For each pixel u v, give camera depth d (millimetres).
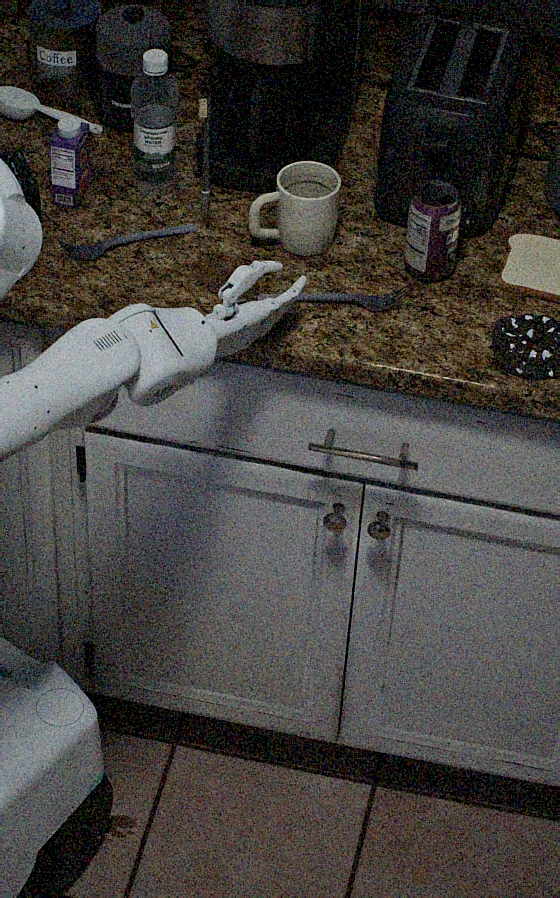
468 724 2934
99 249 2567
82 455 2713
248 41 2492
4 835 2644
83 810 2814
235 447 2631
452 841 3054
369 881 2996
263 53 2500
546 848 3050
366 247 2605
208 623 2903
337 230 2627
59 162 2586
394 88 2535
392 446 2568
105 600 2906
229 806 3082
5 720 2709
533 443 2511
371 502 2647
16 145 2729
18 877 2702
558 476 2541
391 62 2871
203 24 2895
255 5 2449
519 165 2747
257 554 2777
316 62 2702
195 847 3026
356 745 3015
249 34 2484
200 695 3016
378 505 2648
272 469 2650
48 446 2717
